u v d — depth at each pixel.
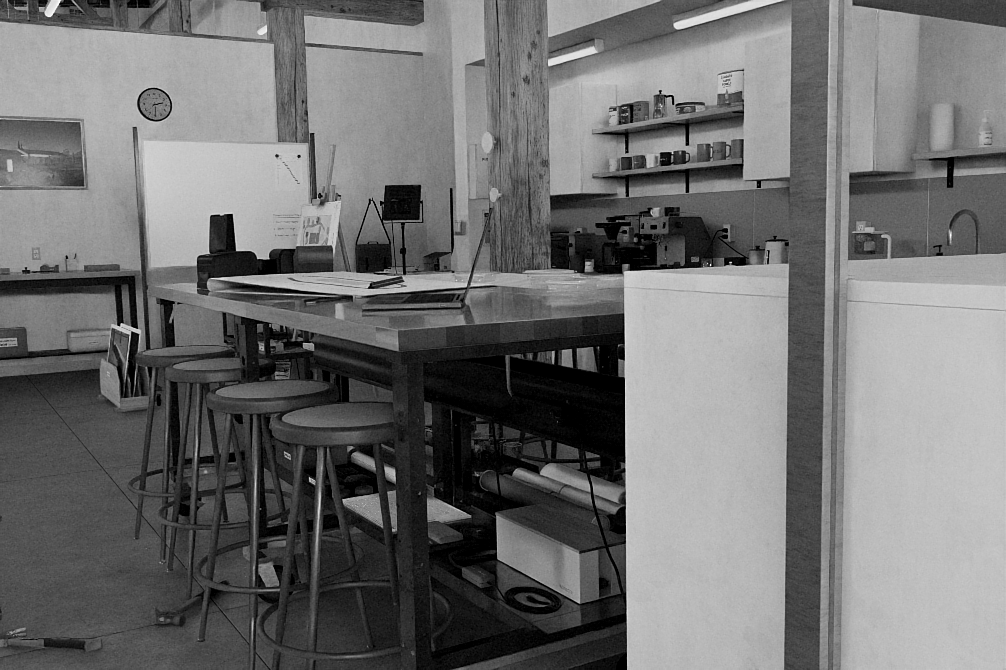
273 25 9.428
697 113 6.073
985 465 0.894
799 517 1.047
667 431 1.277
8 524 4.048
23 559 3.598
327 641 2.816
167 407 3.551
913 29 4.955
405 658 2.103
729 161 5.866
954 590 0.931
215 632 2.897
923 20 4.956
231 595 3.194
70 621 3.003
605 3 6.102
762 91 5.480
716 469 1.202
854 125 4.965
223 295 3.189
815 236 1.000
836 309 1.005
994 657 0.900
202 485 4.621
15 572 3.459
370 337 2.048
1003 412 0.875
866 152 4.915
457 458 3.540
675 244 6.248
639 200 6.996
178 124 9.077
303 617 2.997
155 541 3.780
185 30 13.086
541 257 6.080
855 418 1.015
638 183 6.994
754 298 1.126
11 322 8.506
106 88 8.737
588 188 7.075
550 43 6.878
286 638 2.843
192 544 3.131
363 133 10.009
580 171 7.030
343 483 3.483
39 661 2.722
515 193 5.947
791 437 1.048
